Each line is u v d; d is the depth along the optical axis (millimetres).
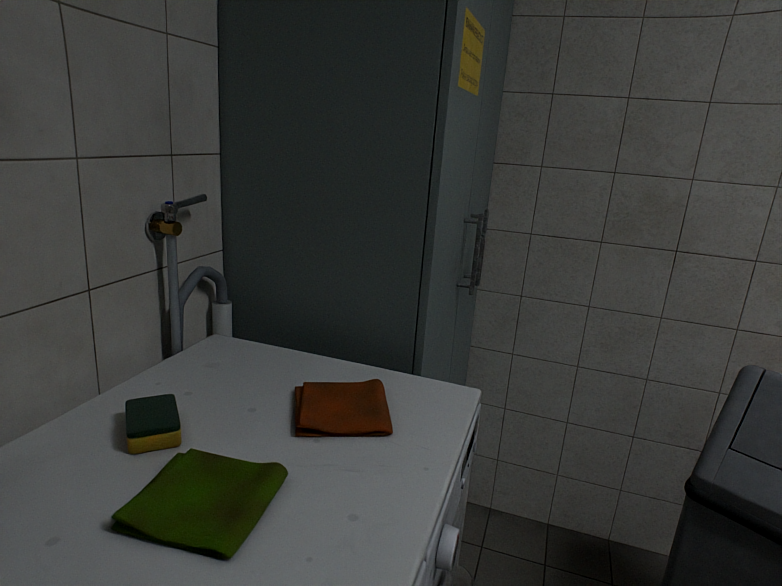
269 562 525
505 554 1689
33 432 704
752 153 1378
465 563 1642
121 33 800
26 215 702
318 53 956
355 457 703
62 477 622
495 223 1634
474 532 1774
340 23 930
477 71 1109
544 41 1467
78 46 736
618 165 1486
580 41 1439
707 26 1342
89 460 656
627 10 1386
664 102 1412
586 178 1521
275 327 1137
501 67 1422
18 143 678
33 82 685
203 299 1096
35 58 684
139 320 932
